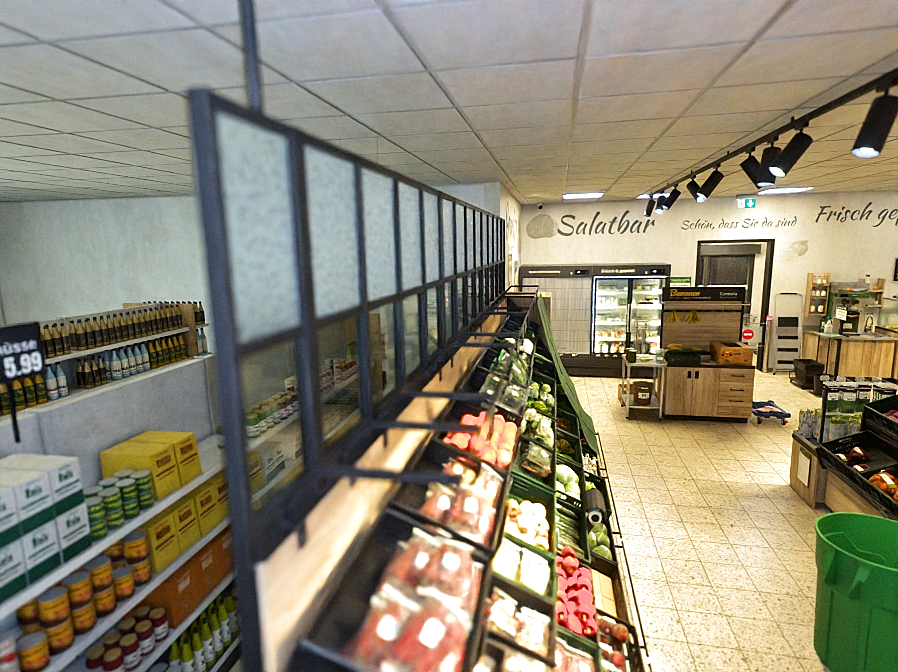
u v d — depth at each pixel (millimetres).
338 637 1345
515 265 8827
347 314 1609
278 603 1185
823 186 8021
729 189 8126
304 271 1322
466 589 1542
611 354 9478
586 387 8983
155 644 2663
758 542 4340
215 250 997
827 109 2830
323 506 1407
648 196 8240
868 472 4065
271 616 1157
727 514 4781
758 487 5287
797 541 4348
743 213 9446
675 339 7613
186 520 2879
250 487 1102
